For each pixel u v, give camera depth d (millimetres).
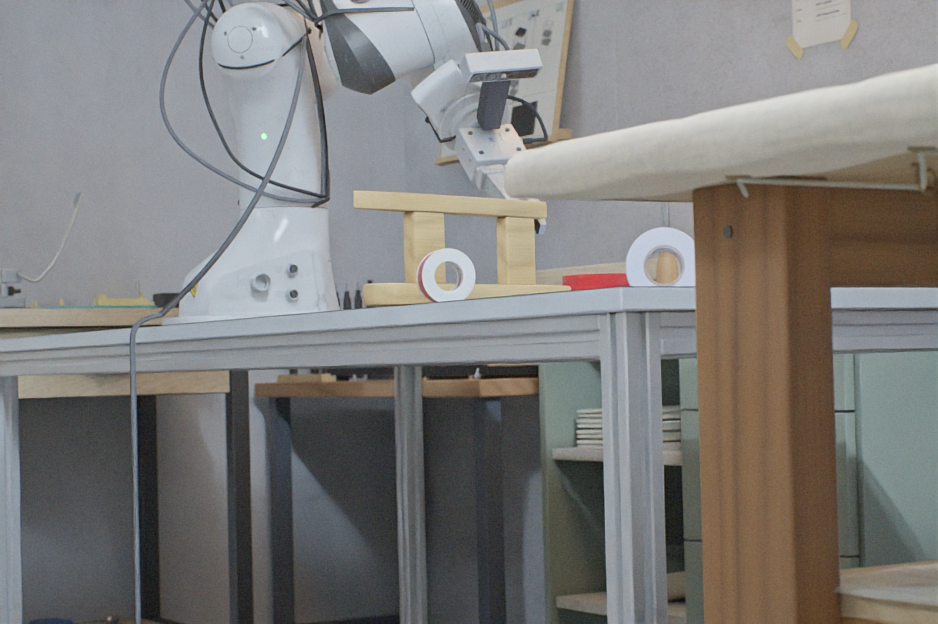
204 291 2275
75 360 2593
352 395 3670
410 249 1963
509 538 3937
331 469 4177
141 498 3884
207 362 2192
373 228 4255
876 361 2609
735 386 1175
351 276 4221
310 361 1966
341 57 2187
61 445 3860
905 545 2624
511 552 3930
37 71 3864
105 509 3904
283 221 2317
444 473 4162
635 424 1498
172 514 3980
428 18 2187
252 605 3501
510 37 3864
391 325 1800
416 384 3251
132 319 3369
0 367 2852
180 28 4030
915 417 2643
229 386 3499
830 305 1153
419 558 3243
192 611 3995
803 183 1106
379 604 4227
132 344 2259
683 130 1074
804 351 1141
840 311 1615
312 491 4151
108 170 3935
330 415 4181
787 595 1135
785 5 3189
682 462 2899
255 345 2080
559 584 3260
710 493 1197
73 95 3901
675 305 1510
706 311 1199
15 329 3293
